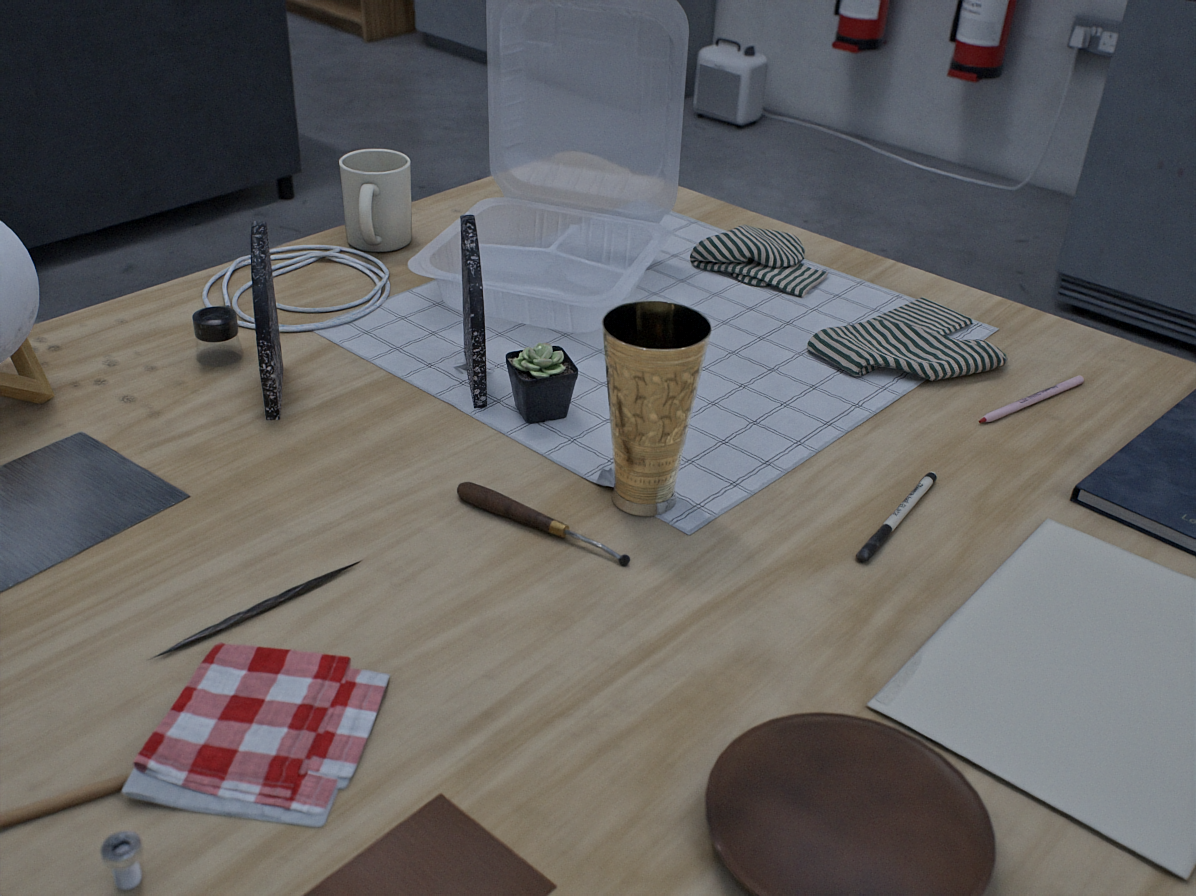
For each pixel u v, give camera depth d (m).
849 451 1.135
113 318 1.297
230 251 3.242
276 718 0.820
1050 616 0.943
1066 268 3.044
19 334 1.084
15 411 1.140
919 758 0.773
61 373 1.200
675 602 0.947
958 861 0.714
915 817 0.730
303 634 0.903
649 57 4.223
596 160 1.744
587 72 4.337
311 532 1.004
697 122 4.252
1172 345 2.987
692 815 0.776
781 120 4.299
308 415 1.153
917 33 3.927
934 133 4.012
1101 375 1.272
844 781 0.749
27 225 3.011
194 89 3.193
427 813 0.769
